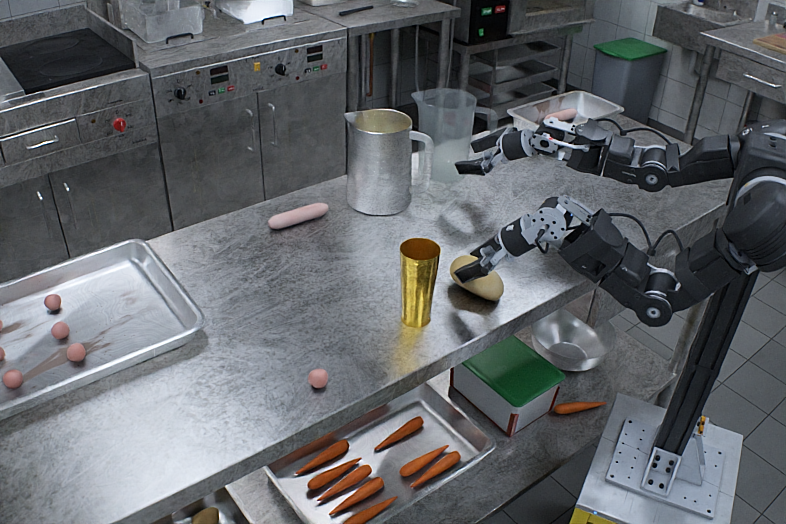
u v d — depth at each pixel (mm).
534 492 1941
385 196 1415
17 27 2476
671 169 1225
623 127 1870
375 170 1382
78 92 2092
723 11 3327
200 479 885
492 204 1491
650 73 3697
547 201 1093
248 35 2508
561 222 1063
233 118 2508
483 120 3737
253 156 2645
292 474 1711
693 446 1332
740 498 1903
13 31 2474
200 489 893
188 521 1582
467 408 1911
